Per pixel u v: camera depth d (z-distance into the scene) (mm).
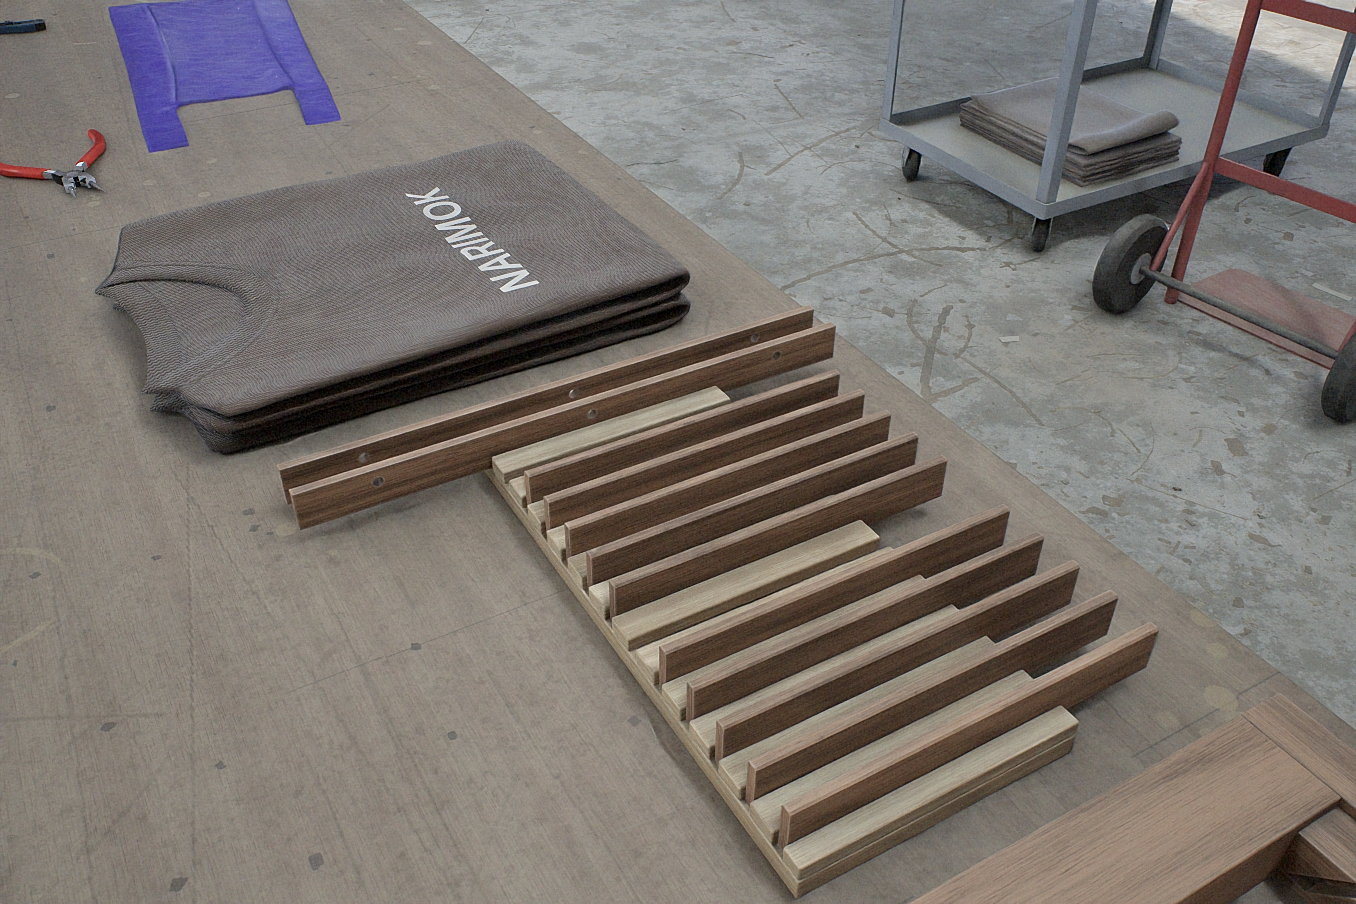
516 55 3615
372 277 818
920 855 500
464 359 758
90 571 636
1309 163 3001
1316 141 3114
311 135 1112
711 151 3043
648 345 820
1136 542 1845
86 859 496
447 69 1255
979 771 509
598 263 835
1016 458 2015
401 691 570
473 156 970
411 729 552
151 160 1064
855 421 682
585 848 502
